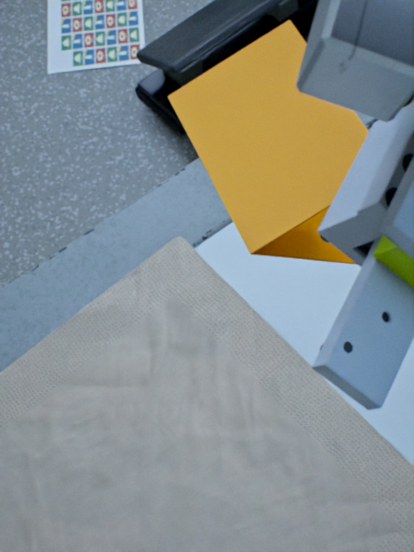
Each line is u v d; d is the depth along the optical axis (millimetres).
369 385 277
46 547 555
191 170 664
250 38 931
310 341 604
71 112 921
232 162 392
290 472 567
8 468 578
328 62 241
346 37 235
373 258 287
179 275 628
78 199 876
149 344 609
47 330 616
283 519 554
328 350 275
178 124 898
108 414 590
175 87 909
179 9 970
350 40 235
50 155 900
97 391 597
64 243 857
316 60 242
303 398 587
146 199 655
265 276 626
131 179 882
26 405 595
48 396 597
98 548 553
